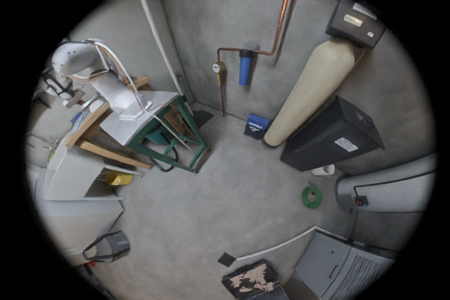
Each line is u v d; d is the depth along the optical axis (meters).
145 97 0.412
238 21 0.385
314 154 0.679
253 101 1.042
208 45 0.659
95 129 0.383
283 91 0.748
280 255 0.587
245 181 0.985
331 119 0.465
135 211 0.765
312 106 0.486
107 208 0.568
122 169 0.706
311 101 0.459
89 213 0.354
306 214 0.780
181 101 0.450
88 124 0.310
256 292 0.364
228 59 0.728
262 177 1.005
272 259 0.573
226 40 0.562
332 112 0.478
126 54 0.463
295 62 0.492
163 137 0.965
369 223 0.441
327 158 0.616
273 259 0.572
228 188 0.949
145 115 0.328
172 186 0.945
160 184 0.948
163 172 1.021
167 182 0.964
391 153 0.367
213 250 0.638
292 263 0.522
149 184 0.940
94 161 0.436
